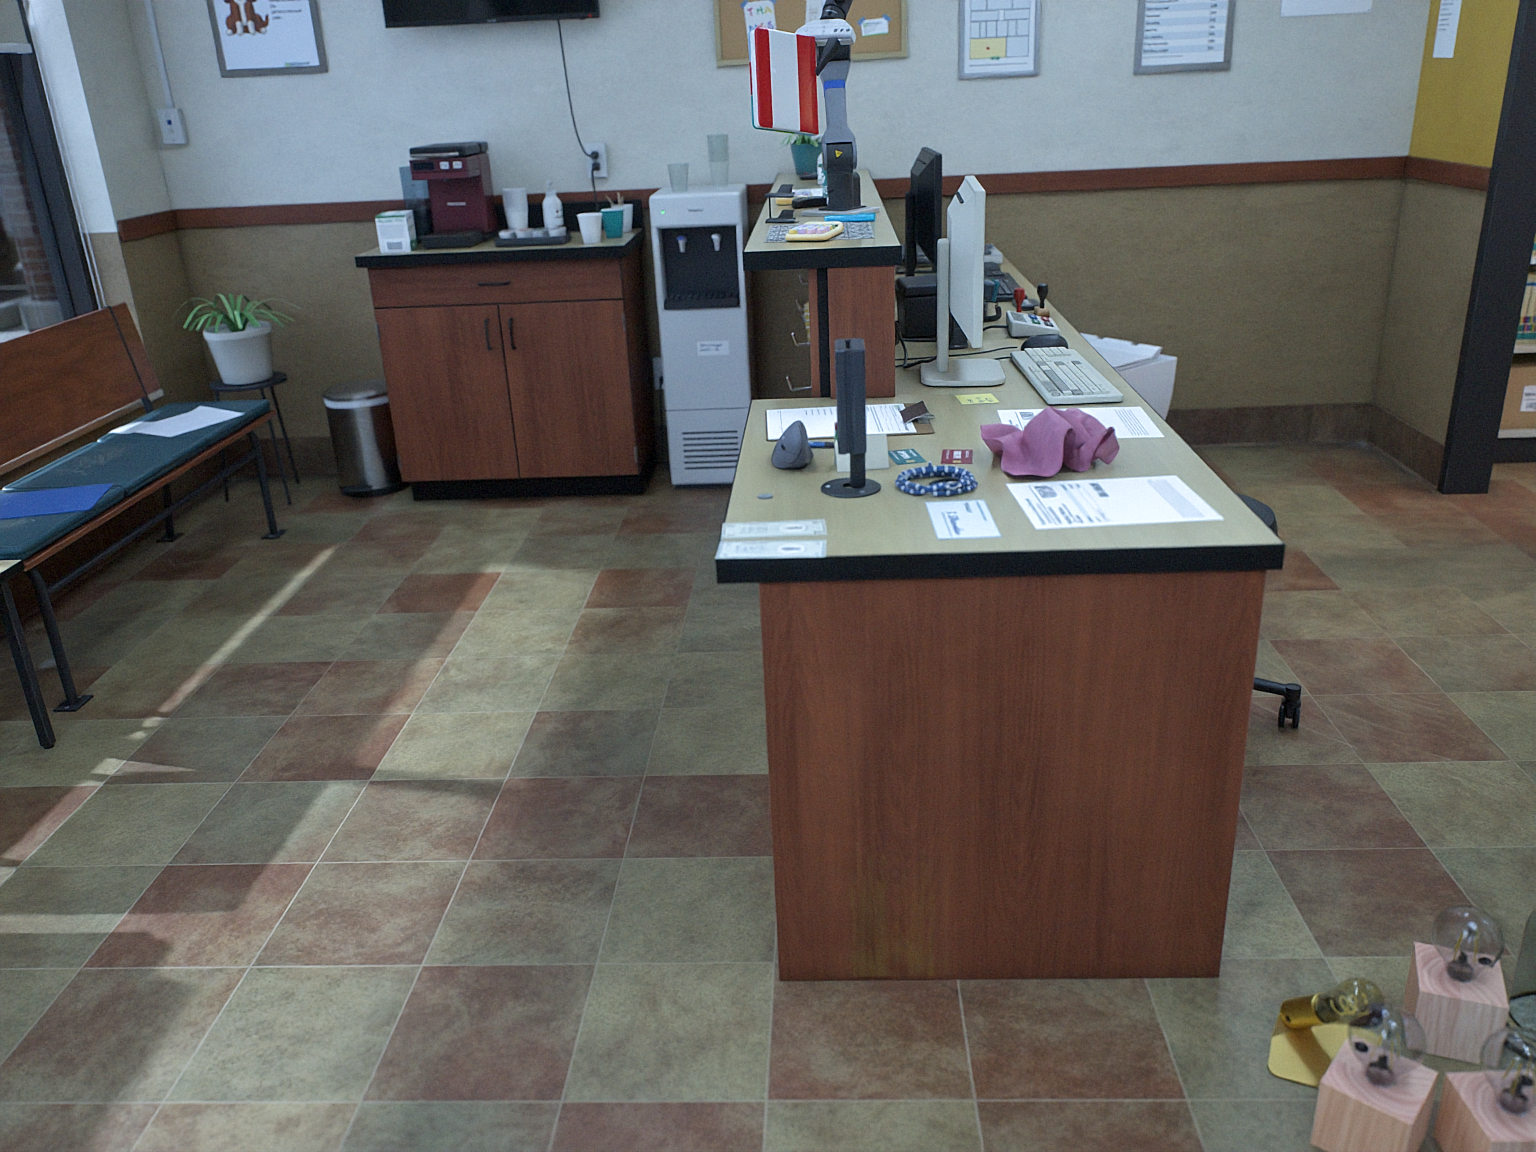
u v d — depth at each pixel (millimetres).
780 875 1967
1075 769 1871
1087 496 1937
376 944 2183
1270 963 2035
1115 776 1873
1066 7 4176
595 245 4062
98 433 4061
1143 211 4416
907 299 3080
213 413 4005
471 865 2392
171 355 4522
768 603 1787
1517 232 3776
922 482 2040
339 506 4516
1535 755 2588
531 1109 1816
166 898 2337
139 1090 1885
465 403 4299
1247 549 1720
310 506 4531
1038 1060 1860
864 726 1858
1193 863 1926
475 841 2468
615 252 4048
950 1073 1844
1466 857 2275
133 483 3328
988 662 1809
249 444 4886
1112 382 2611
